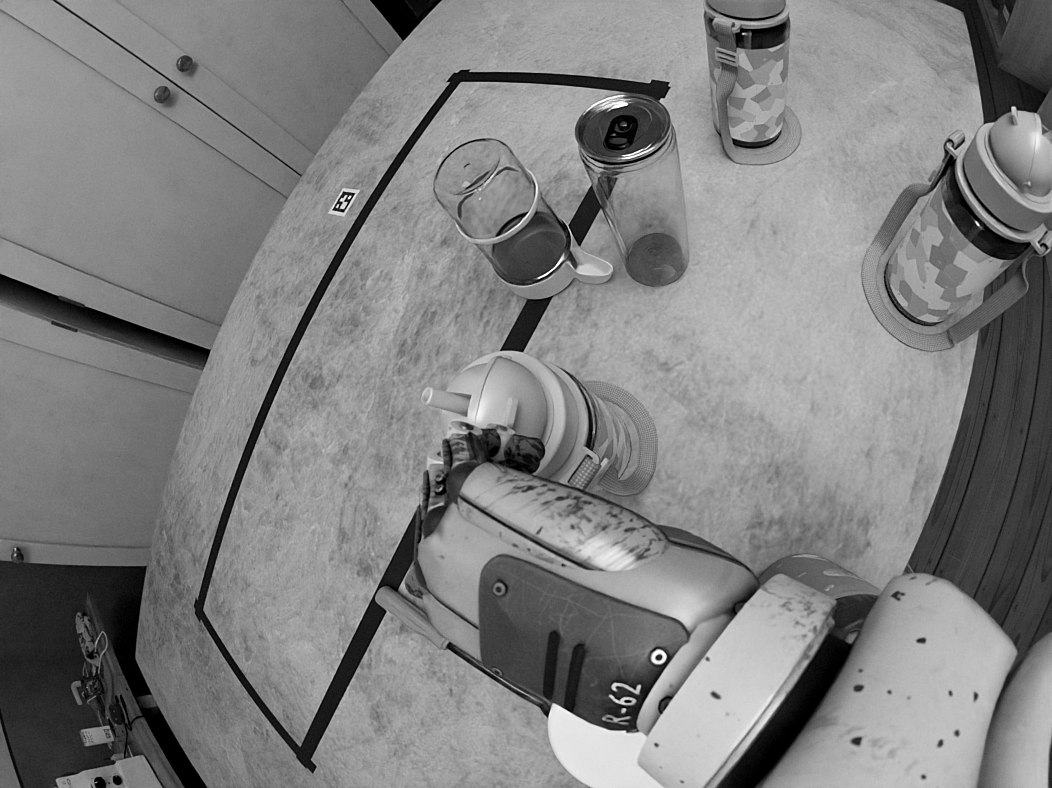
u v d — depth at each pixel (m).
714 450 0.297
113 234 0.555
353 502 0.414
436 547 0.084
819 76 0.314
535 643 0.069
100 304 0.576
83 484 0.620
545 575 0.071
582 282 0.369
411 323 0.434
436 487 0.105
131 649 1.177
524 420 0.161
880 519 0.234
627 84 0.402
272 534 0.455
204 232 0.725
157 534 0.592
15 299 0.430
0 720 0.410
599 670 0.061
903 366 0.248
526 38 0.488
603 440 0.223
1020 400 0.636
